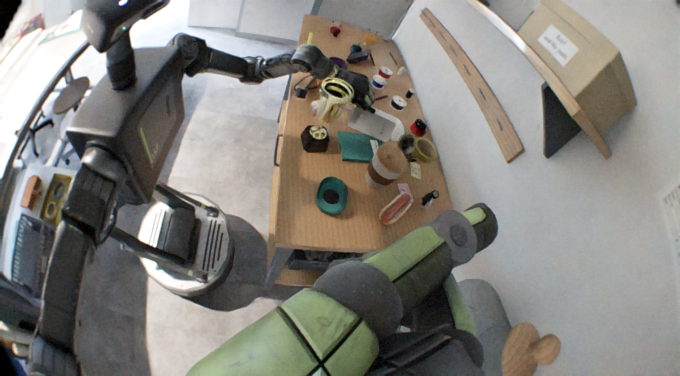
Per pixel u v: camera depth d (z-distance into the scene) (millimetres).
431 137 985
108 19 142
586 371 264
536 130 546
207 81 1853
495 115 670
